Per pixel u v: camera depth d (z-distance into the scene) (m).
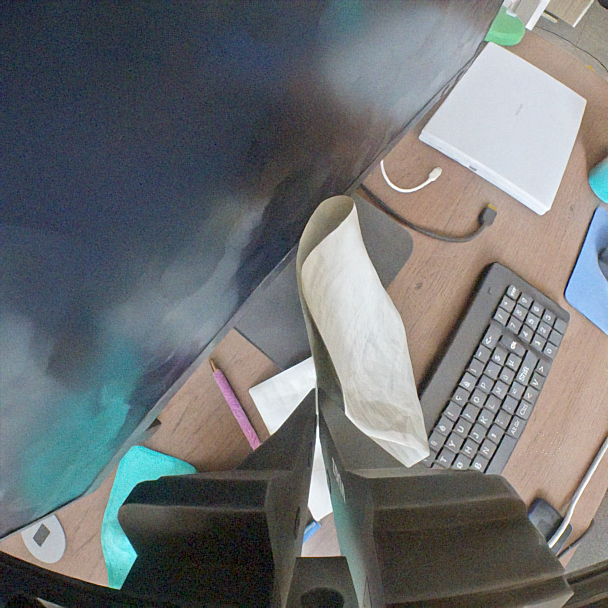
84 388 0.090
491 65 0.396
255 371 0.298
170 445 0.278
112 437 0.136
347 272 0.190
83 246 0.058
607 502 0.389
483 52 0.404
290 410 0.282
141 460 0.271
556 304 0.305
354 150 0.159
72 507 0.258
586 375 0.302
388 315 0.254
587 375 0.302
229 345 0.304
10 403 0.063
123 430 0.144
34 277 0.051
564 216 0.353
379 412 0.241
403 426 0.243
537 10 1.075
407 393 0.260
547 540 0.252
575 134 0.368
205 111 0.061
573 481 0.274
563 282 0.330
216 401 0.290
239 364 0.299
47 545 0.243
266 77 0.068
